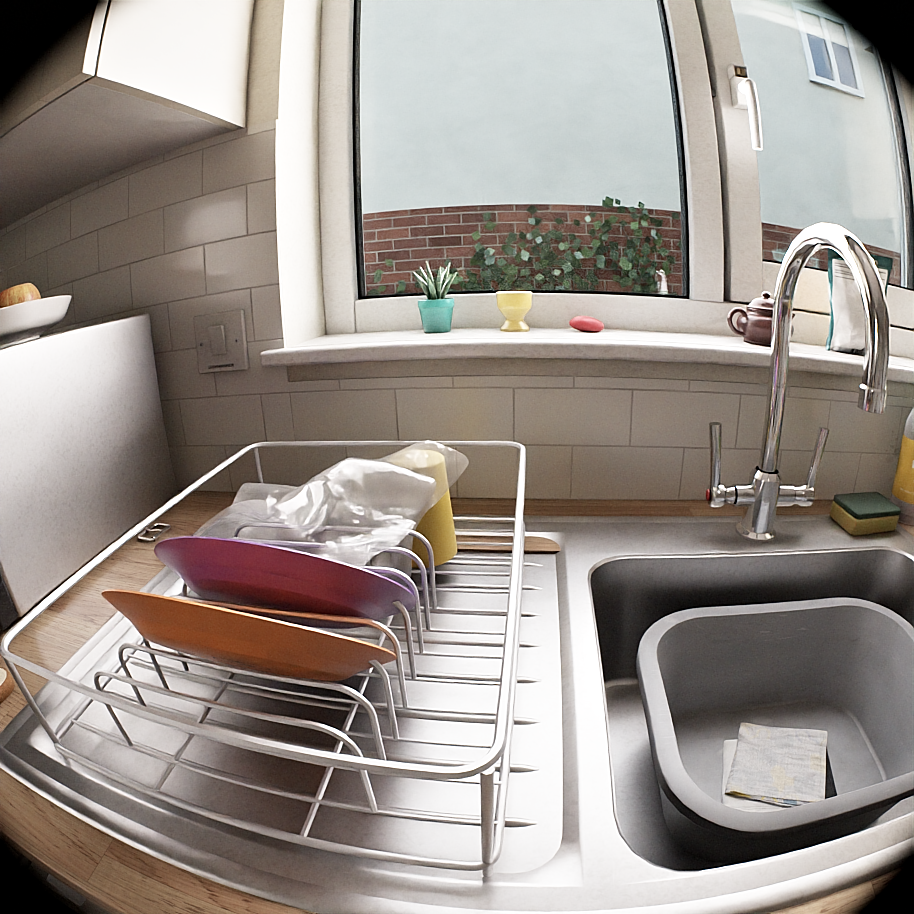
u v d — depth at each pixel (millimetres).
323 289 791
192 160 589
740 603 550
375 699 373
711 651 506
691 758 459
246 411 715
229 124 539
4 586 384
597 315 755
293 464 735
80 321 697
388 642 440
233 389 706
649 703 395
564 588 502
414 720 352
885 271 565
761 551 532
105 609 459
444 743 303
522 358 651
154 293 667
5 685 307
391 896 210
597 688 366
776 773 400
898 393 582
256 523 439
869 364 311
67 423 490
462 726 346
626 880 210
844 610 476
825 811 248
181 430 740
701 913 177
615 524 621
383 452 711
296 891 206
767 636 495
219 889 200
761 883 184
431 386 671
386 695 292
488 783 188
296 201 663
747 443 641
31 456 433
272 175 591
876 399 312
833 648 485
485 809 196
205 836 233
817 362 566
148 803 248
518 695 374
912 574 467
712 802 287
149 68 350
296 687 383
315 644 244
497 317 776
